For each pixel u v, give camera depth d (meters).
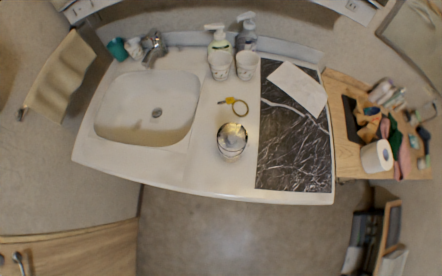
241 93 0.444
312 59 0.476
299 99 0.437
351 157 0.430
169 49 0.518
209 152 0.391
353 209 1.027
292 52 0.474
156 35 0.407
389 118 0.467
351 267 0.816
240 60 0.432
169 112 0.574
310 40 0.411
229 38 0.470
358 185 1.094
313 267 0.892
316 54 0.447
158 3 0.341
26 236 0.155
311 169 0.371
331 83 0.529
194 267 0.935
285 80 0.460
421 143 0.439
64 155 0.403
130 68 0.495
